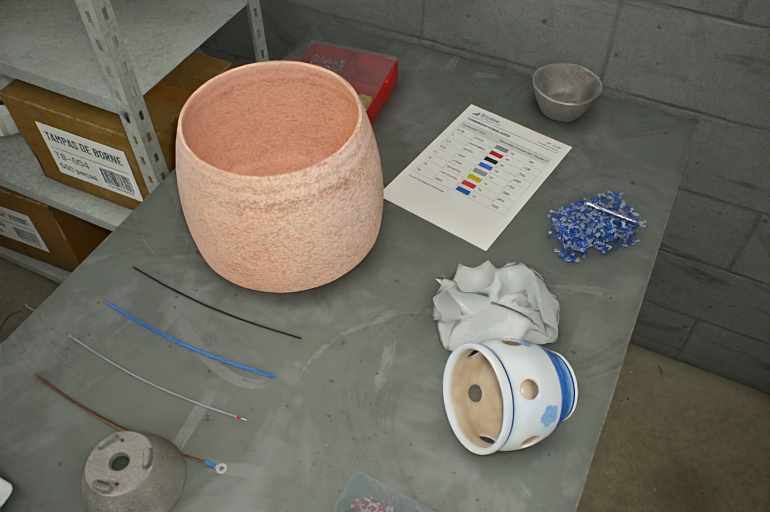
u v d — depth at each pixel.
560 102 1.214
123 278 1.053
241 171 1.146
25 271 2.154
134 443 0.821
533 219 1.124
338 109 1.060
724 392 1.869
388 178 1.187
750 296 1.650
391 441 0.882
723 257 1.603
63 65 1.284
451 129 1.266
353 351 0.967
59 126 1.469
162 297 1.029
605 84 1.422
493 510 0.825
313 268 0.963
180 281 1.048
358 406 0.913
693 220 1.567
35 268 2.009
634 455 1.757
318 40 1.453
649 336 1.913
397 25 1.549
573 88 1.303
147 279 1.051
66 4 1.419
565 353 0.963
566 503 0.830
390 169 1.201
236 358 0.961
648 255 1.074
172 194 1.166
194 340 0.981
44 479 0.853
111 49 1.119
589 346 0.969
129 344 0.977
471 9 1.437
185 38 1.338
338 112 1.066
